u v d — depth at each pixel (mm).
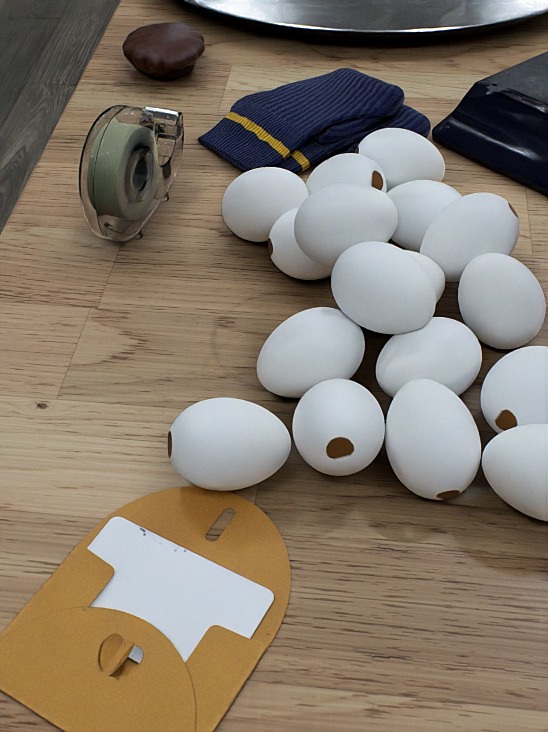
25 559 414
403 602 395
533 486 395
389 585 401
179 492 437
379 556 411
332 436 406
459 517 424
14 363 499
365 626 388
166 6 785
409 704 365
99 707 364
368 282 442
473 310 473
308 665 377
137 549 415
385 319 444
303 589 401
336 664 377
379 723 360
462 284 476
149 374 491
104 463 451
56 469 449
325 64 711
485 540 415
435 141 633
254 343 505
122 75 707
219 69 710
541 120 610
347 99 625
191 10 779
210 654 378
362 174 534
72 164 627
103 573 405
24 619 392
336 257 478
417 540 416
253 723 361
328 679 372
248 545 416
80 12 2661
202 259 555
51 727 362
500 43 727
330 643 383
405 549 413
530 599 395
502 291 463
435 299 449
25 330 516
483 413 443
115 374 491
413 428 411
